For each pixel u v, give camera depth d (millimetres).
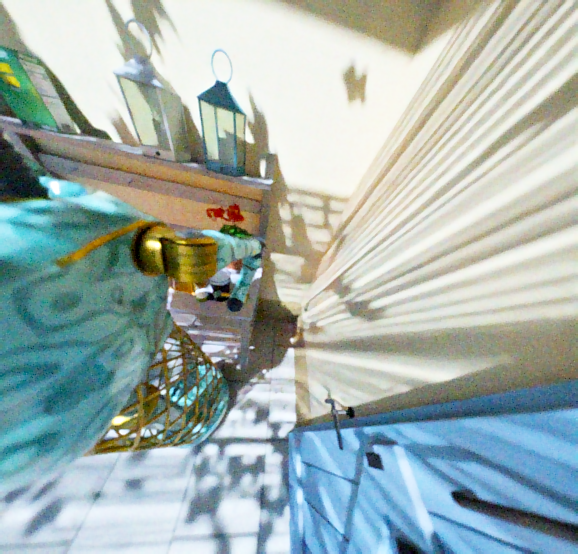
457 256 290
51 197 199
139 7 442
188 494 756
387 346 412
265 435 962
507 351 214
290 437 927
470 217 280
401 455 269
